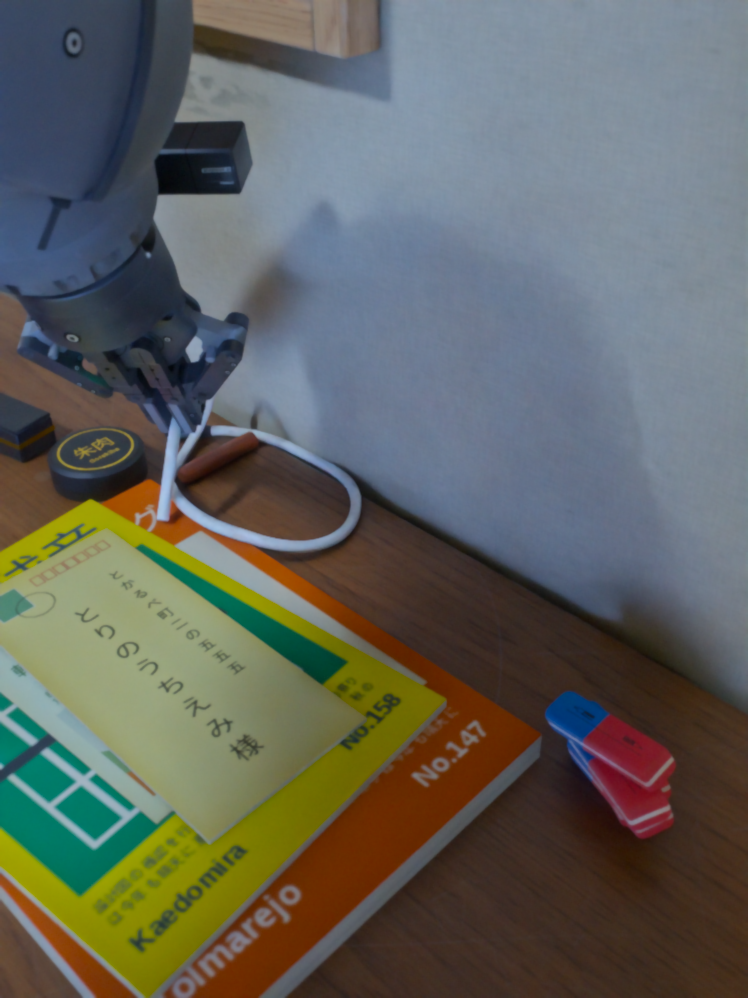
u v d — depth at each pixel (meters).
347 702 0.497
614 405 0.507
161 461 0.706
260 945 0.405
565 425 0.536
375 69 0.522
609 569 0.559
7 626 0.541
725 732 0.508
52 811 0.450
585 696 0.528
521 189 0.490
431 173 0.526
